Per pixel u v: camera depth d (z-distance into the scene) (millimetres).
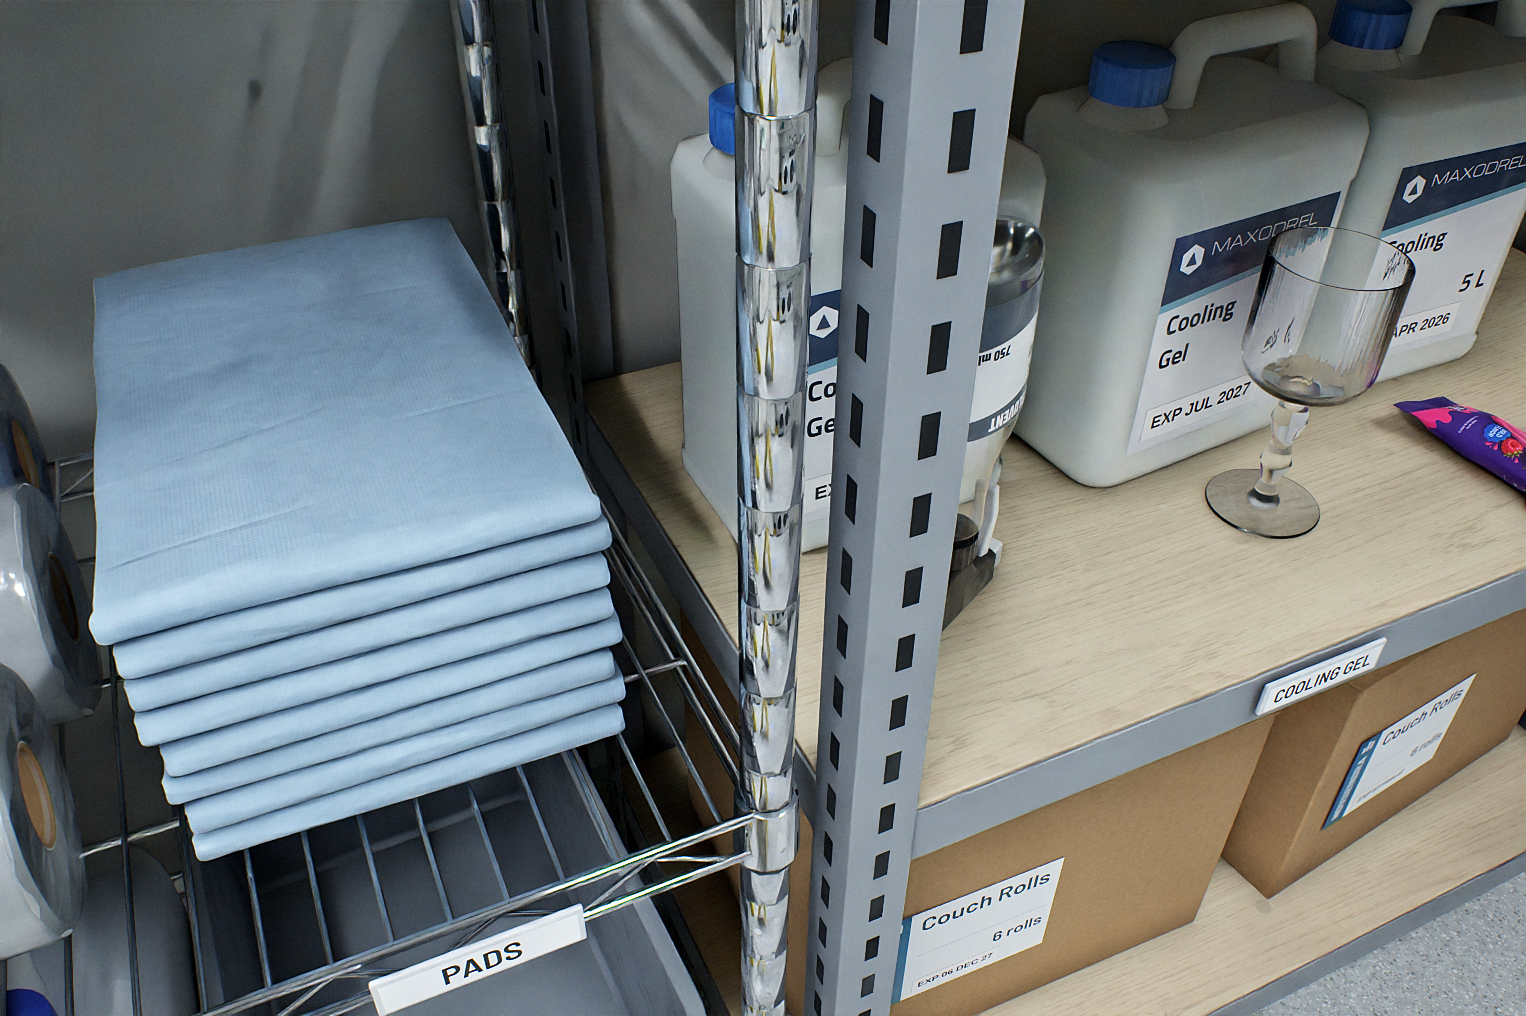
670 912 1101
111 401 560
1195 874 998
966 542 701
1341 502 812
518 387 572
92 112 695
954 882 844
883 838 611
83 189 716
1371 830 1128
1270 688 689
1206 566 760
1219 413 831
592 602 543
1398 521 796
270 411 550
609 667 568
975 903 871
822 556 766
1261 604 734
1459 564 763
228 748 503
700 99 851
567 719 584
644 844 1132
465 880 1010
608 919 900
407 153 786
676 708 1207
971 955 917
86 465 813
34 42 664
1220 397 820
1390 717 974
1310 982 1054
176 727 488
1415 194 811
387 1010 514
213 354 587
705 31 824
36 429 785
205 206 751
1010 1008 994
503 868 1020
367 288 641
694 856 566
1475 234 865
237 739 504
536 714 568
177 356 585
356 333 605
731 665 717
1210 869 1005
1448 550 774
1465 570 759
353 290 639
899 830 613
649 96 833
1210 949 1036
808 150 375
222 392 562
